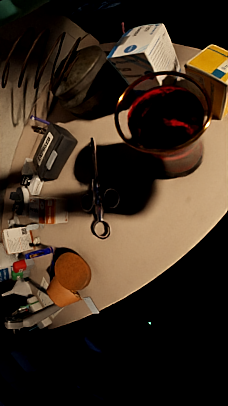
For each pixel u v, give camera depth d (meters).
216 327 0.633
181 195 0.137
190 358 0.677
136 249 0.167
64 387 1.096
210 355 0.560
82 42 0.176
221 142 0.108
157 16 0.322
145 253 0.160
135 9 0.386
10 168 0.326
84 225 0.217
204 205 0.123
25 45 0.115
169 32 0.499
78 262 0.203
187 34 0.423
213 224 0.118
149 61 0.076
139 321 0.871
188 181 0.132
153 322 0.804
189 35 0.424
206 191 0.121
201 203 0.125
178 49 0.110
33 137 0.314
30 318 0.178
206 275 0.768
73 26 0.127
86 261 0.217
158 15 0.310
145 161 0.159
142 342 1.020
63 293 0.190
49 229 0.280
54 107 0.281
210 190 0.119
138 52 0.068
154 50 0.069
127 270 0.174
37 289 0.361
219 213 0.114
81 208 0.220
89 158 0.209
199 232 0.126
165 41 0.067
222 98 0.073
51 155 0.203
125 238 0.176
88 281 0.190
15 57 0.127
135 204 0.167
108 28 0.844
